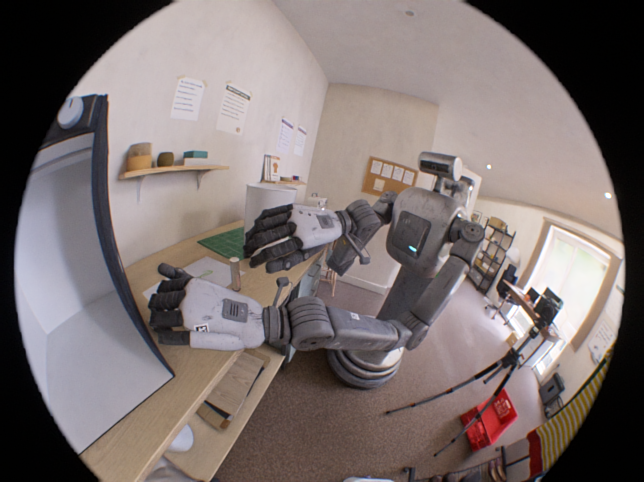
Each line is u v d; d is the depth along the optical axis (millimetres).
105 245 81
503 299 2058
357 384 1026
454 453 480
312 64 836
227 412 571
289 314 299
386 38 371
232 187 887
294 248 327
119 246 350
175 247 590
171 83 213
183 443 312
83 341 108
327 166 1786
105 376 105
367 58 688
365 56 665
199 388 208
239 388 708
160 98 225
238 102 579
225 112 554
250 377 784
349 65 854
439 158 529
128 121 172
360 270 2227
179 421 140
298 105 1061
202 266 523
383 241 1975
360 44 516
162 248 570
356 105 1345
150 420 110
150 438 83
